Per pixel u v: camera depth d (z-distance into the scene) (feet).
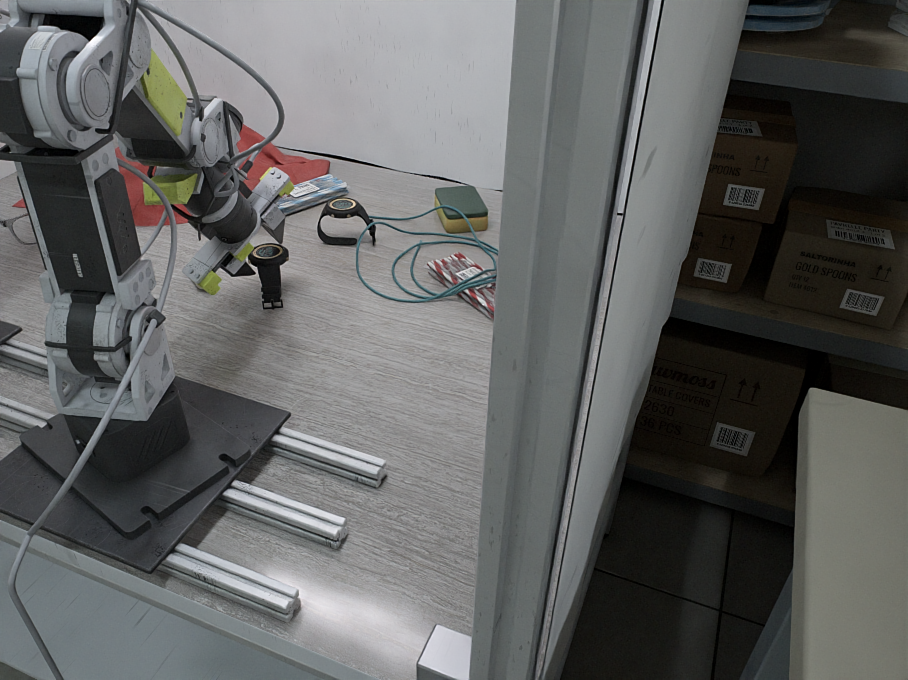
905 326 4.120
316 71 4.088
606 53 0.797
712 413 4.870
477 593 1.439
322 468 2.326
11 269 3.233
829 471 1.494
